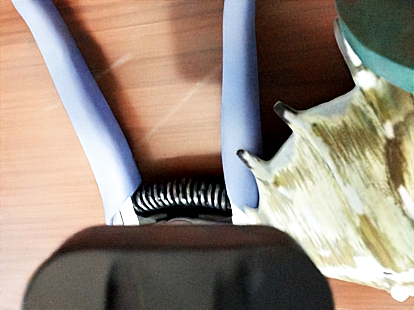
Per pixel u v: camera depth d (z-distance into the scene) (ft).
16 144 1.120
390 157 0.840
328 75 0.917
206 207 1.001
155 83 0.997
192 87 0.983
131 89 1.013
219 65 0.956
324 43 0.900
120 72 1.006
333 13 0.879
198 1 0.924
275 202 0.924
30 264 1.231
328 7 0.878
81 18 0.985
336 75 0.914
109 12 0.968
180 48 0.962
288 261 0.401
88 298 0.401
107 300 0.405
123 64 0.999
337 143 0.868
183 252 0.400
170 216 1.029
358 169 0.854
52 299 0.401
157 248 0.401
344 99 0.859
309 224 0.896
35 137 1.103
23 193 1.162
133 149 1.059
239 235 0.439
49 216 1.168
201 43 0.949
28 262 1.231
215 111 0.990
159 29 0.958
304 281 0.402
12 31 1.028
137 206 1.032
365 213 0.847
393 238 0.833
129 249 0.400
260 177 0.913
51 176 1.129
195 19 0.936
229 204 0.990
